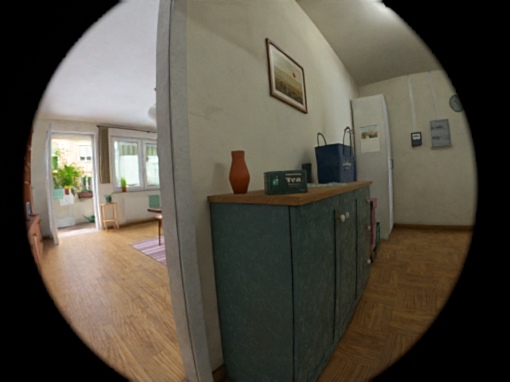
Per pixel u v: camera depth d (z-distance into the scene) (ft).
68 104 9.891
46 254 8.067
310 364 2.099
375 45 6.984
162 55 2.306
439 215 8.753
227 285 2.451
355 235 3.607
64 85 7.814
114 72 7.823
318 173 4.479
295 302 1.825
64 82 7.559
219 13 2.833
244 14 3.297
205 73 2.637
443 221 8.629
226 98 2.932
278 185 2.048
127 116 13.317
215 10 2.770
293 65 4.598
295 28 4.884
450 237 7.401
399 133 9.767
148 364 2.824
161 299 4.935
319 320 2.258
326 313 2.439
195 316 2.355
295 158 4.543
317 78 5.840
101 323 3.789
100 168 13.639
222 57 2.880
